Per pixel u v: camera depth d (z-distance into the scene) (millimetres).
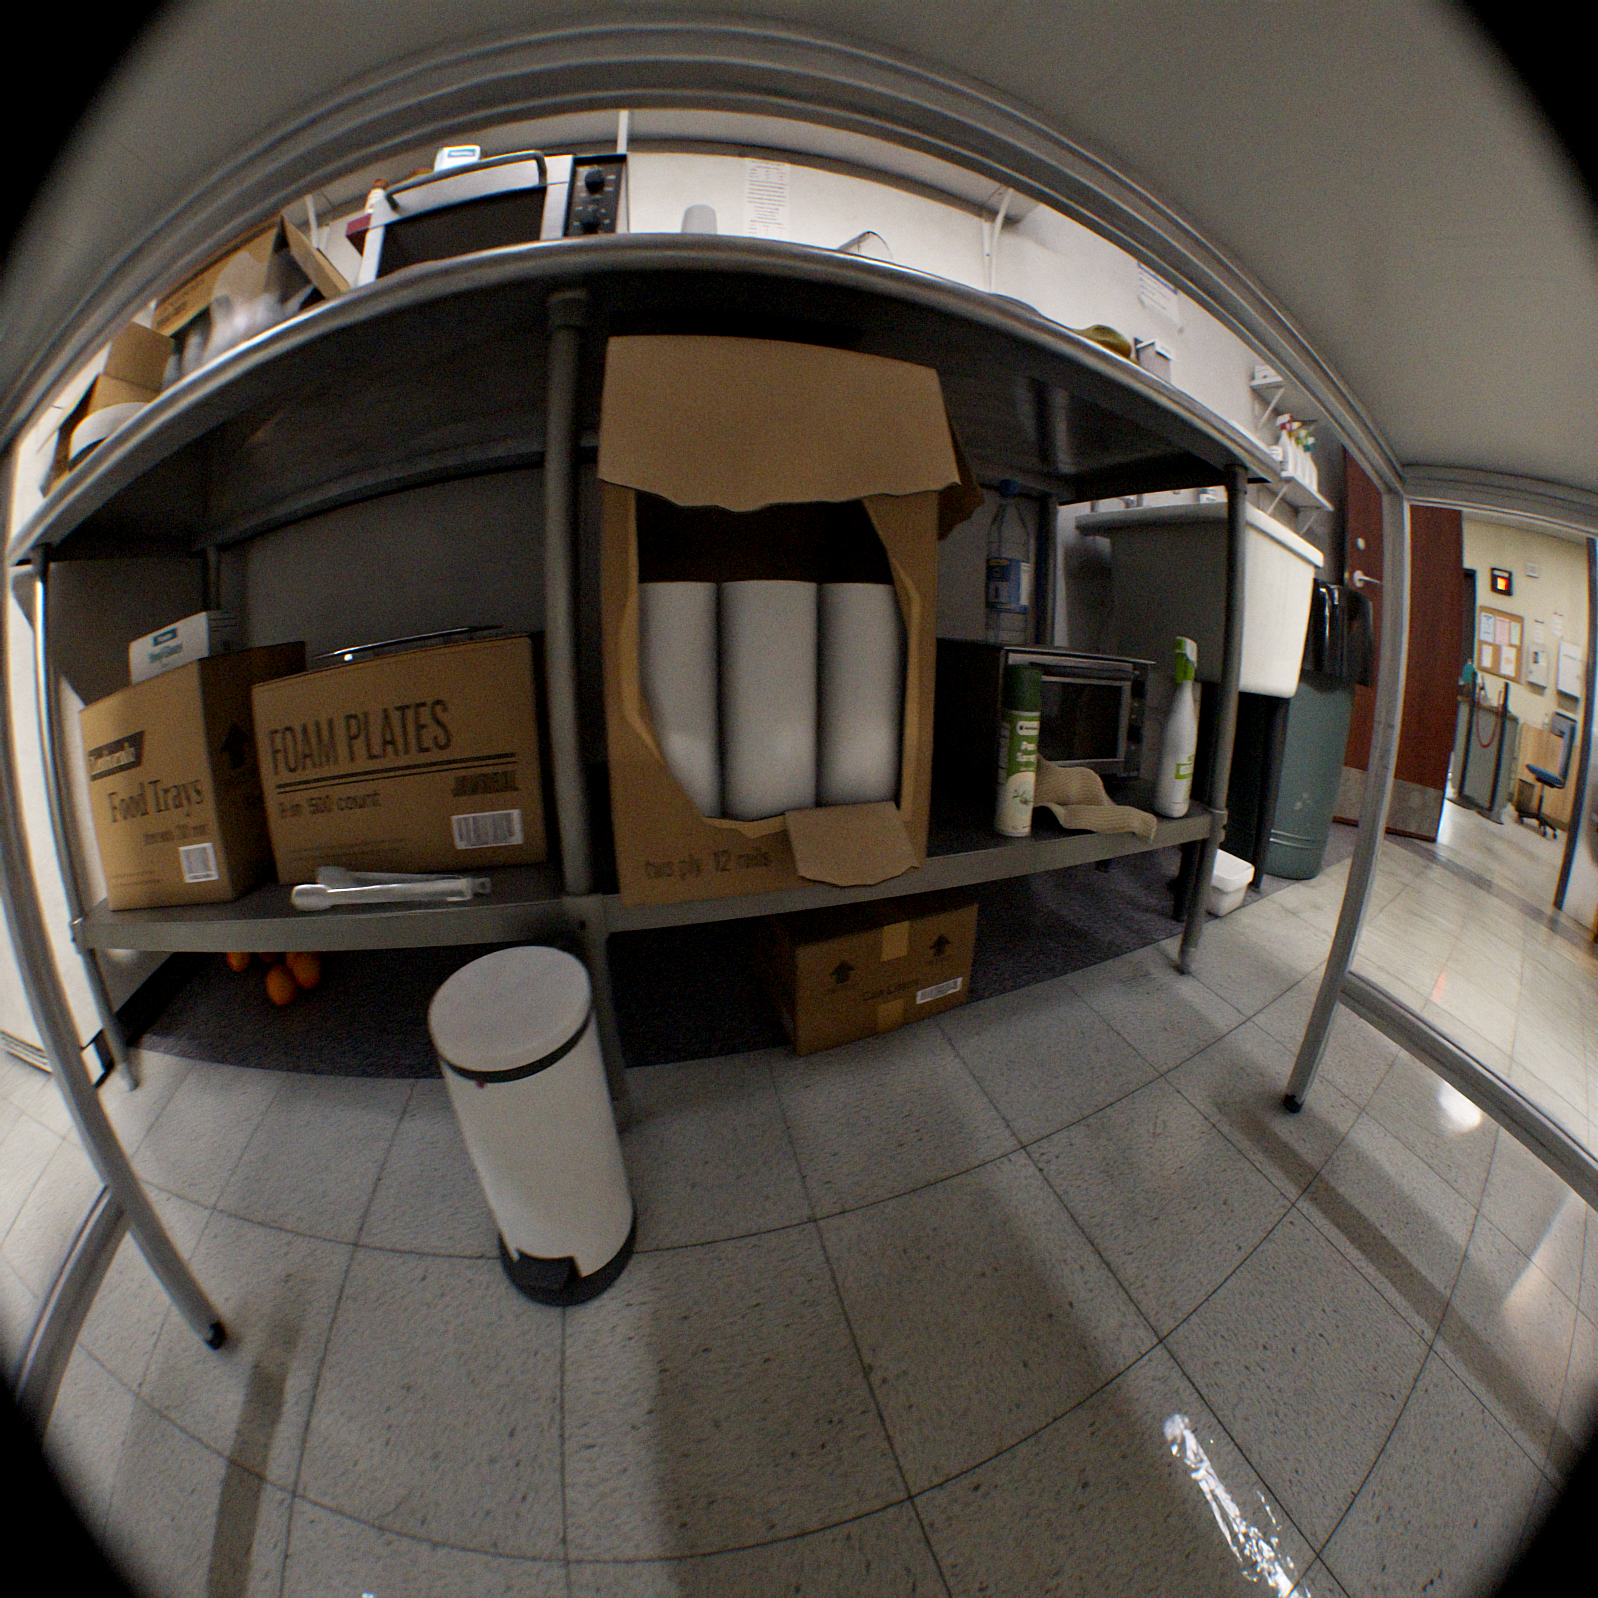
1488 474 219
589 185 568
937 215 1129
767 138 931
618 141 777
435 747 597
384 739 571
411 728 581
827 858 569
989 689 907
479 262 346
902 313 527
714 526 841
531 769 644
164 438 258
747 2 125
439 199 479
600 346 622
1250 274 234
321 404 487
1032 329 520
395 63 85
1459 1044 329
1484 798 2146
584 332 454
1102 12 97
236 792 505
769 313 536
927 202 1111
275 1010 738
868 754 630
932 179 1061
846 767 637
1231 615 808
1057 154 186
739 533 855
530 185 527
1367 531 1504
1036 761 768
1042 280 1252
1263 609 970
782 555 883
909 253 1146
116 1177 142
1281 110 92
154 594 556
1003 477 1218
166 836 415
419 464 846
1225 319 268
